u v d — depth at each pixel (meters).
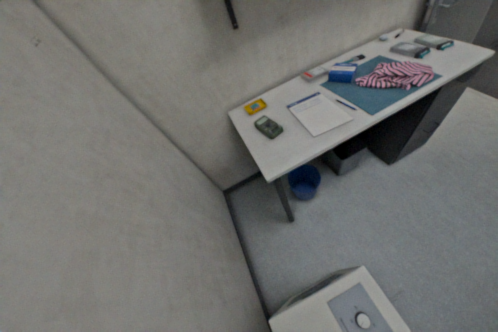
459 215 1.070
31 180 0.288
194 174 1.178
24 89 0.345
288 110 0.910
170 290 0.471
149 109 0.893
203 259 0.724
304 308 0.510
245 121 0.960
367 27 1.062
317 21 0.917
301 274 1.160
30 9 0.443
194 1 0.664
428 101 0.892
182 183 0.923
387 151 1.373
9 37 0.348
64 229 0.304
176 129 1.040
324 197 1.443
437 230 1.066
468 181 1.170
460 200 1.119
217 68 0.890
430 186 1.239
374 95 0.791
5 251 0.211
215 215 1.151
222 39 0.804
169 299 0.450
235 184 1.705
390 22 1.099
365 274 0.516
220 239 1.016
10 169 0.263
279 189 0.870
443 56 0.826
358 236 1.196
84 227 0.342
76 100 0.488
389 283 0.989
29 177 0.287
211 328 0.537
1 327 0.168
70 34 0.575
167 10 0.650
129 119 0.733
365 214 1.268
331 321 0.473
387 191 1.318
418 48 0.886
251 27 0.816
